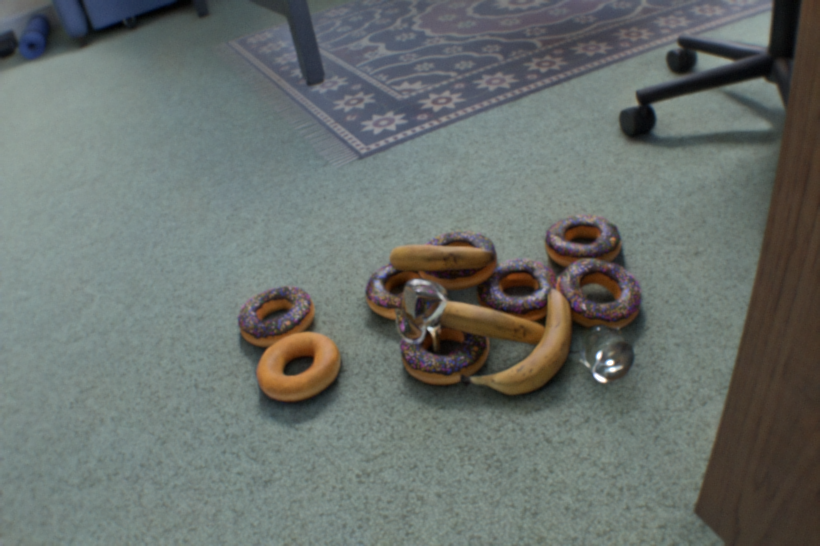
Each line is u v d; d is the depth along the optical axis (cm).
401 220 100.7
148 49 218.8
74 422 77.2
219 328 87.3
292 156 125.4
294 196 112.5
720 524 45.1
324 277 92.4
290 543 59.8
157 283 98.6
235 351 83.0
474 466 63.6
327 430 70.3
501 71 140.9
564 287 75.5
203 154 134.2
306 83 154.1
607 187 98.7
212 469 68.3
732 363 67.7
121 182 131.3
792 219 28.7
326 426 70.7
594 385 69.0
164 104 165.7
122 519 64.5
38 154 156.4
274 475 66.5
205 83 172.9
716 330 71.9
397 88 142.5
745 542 42.9
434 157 115.1
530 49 149.4
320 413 72.4
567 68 136.9
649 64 134.1
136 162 138.1
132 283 99.9
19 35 298.2
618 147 107.8
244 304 85.7
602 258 82.2
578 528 56.2
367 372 76.3
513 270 81.9
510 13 174.6
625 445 62.3
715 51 115.4
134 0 243.7
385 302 80.6
